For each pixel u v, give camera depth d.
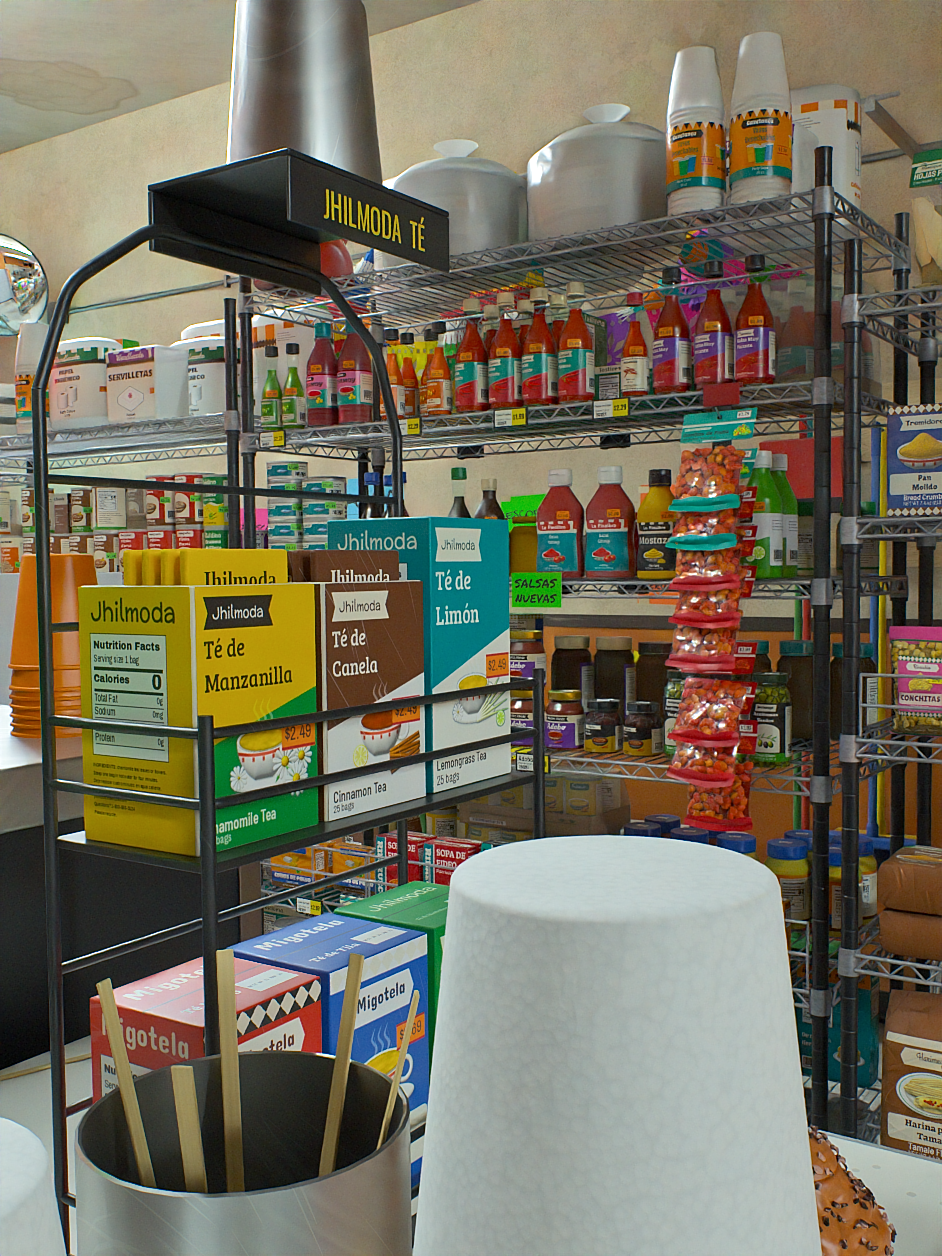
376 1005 0.557
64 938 0.890
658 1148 0.198
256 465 5.169
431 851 2.332
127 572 0.487
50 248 5.838
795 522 1.996
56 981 0.503
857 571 1.811
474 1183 0.209
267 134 0.530
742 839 2.271
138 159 5.474
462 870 0.229
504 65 4.403
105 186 5.603
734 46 3.928
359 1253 0.360
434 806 0.569
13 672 1.005
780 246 2.209
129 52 4.851
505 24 4.392
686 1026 0.200
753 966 0.207
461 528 0.605
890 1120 1.823
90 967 0.910
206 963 0.452
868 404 2.109
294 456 5.048
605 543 2.081
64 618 0.993
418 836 2.396
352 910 0.627
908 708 1.775
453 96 4.530
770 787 3.983
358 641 0.541
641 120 4.119
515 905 0.207
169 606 0.466
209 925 0.451
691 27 4.005
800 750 2.149
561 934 0.202
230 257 0.579
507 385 2.177
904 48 3.639
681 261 2.891
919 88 3.622
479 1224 0.207
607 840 0.253
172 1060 0.478
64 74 5.058
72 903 0.895
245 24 0.539
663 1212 0.197
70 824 0.892
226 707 0.475
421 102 4.611
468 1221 0.209
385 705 0.534
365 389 2.379
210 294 5.268
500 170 2.275
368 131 0.547
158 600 0.469
